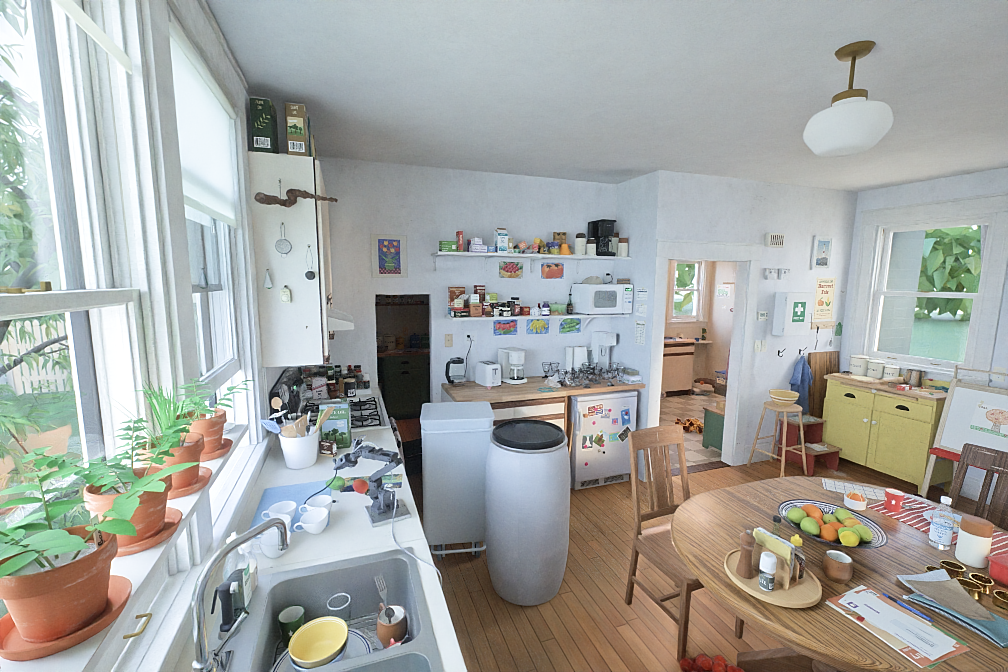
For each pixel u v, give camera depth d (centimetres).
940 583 155.8
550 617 239.2
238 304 200.6
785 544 152.2
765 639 225.7
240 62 188.3
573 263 416.9
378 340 565.9
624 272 416.4
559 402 363.9
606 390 377.5
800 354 448.9
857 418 415.1
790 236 424.6
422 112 243.3
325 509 161.6
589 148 307.4
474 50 176.8
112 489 72.8
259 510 172.9
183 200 121.4
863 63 184.6
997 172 352.6
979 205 361.7
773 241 412.0
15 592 48.6
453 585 263.5
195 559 122.9
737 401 429.3
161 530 74.1
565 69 192.1
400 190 355.5
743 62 184.7
